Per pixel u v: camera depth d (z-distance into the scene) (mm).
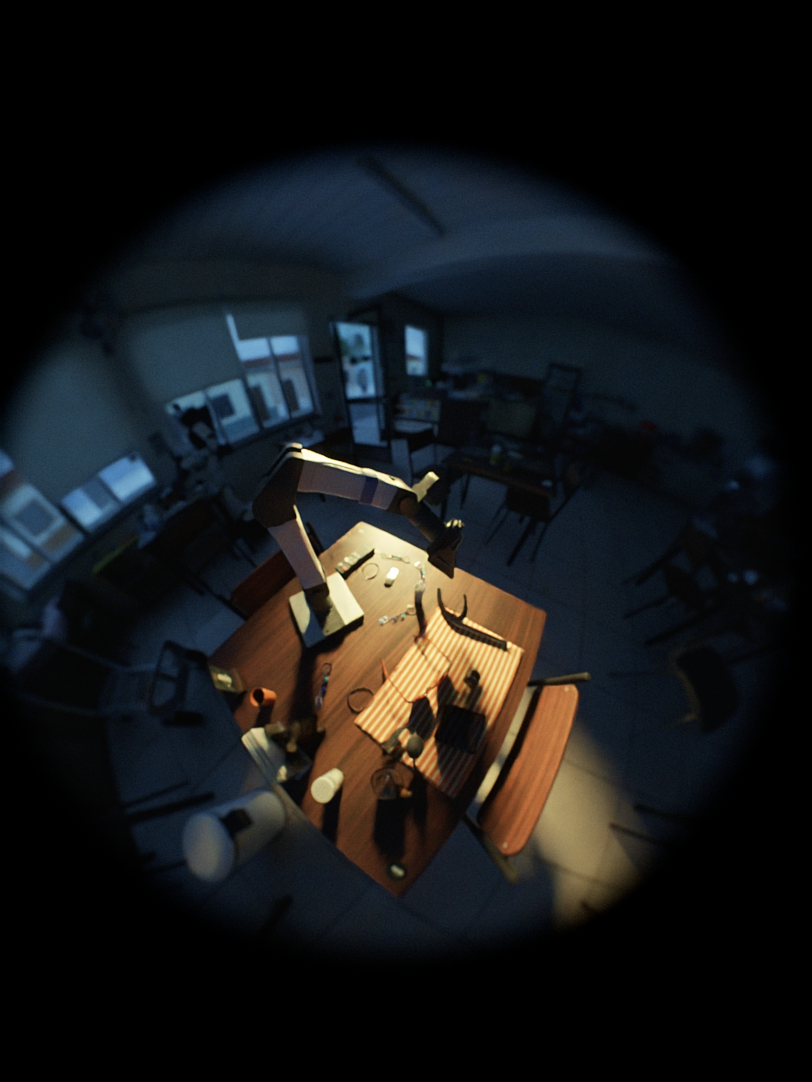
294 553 375
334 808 253
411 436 1555
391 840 208
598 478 2693
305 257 979
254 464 2118
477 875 336
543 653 1047
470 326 3061
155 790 473
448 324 3256
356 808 255
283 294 1195
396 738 353
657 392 1693
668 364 1285
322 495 2321
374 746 345
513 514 2013
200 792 549
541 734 314
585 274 789
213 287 774
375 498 364
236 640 522
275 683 441
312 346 1855
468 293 1970
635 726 599
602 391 2412
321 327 1772
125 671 755
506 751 727
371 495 356
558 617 1192
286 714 390
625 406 2268
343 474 308
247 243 589
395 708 398
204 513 1079
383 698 415
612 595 1223
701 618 525
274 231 561
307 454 281
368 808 255
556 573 1447
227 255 631
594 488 2430
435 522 443
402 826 227
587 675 311
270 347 1544
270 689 430
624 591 1223
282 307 1298
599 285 851
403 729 347
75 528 785
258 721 372
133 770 502
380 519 2070
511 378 3416
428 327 3105
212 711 888
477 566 1574
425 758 320
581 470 2638
